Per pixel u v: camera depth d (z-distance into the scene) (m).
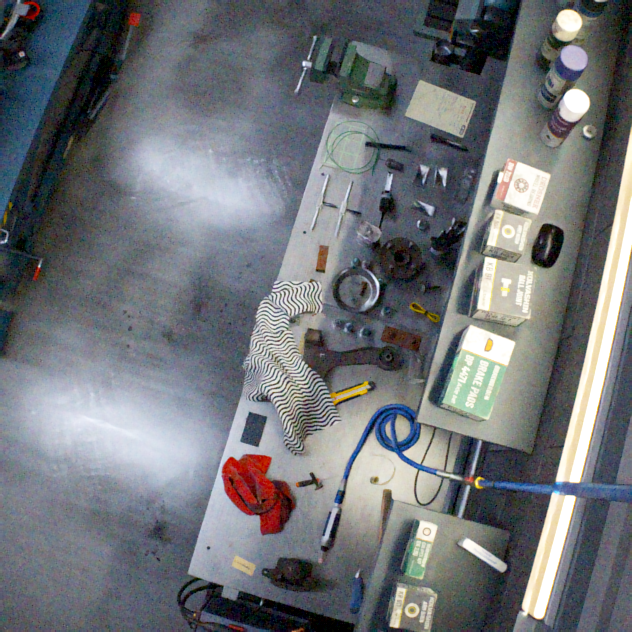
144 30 3.704
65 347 3.414
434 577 1.588
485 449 2.144
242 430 2.457
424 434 2.455
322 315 2.525
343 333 2.514
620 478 1.076
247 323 3.434
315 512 2.410
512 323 1.659
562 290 1.701
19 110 3.027
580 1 1.665
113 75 3.566
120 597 3.214
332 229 2.578
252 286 3.465
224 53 3.677
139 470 3.316
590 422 1.124
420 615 1.497
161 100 3.632
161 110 3.622
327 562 2.382
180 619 3.198
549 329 1.685
